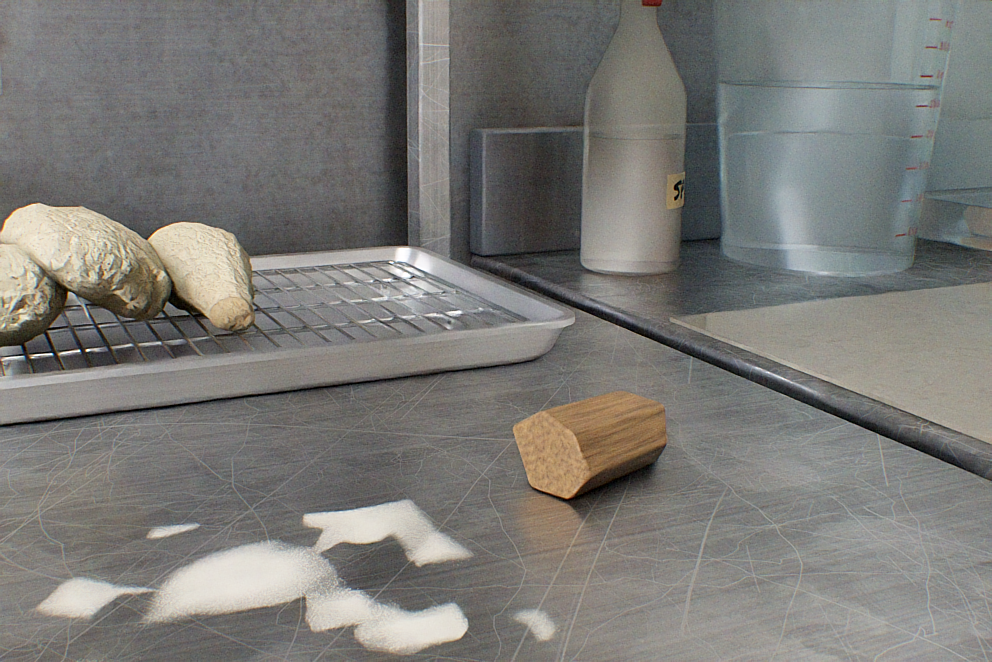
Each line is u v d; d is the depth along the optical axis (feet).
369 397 1.868
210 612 1.165
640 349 2.171
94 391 1.728
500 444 1.657
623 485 1.509
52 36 2.574
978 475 1.634
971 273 2.918
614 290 2.679
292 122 2.852
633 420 1.522
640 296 2.619
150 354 2.071
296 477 1.526
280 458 1.594
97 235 1.898
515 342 2.020
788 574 1.259
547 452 1.475
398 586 1.225
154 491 1.474
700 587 1.228
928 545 1.333
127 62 2.655
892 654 1.094
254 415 1.774
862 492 1.490
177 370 1.767
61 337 2.182
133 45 2.653
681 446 1.655
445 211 2.903
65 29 2.583
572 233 3.169
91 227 1.920
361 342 1.872
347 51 2.872
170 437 1.673
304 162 2.888
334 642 1.110
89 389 1.722
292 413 1.785
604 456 1.458
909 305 2.508
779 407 1.834
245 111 2.797
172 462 1.575
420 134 2.831
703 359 2.210
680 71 3.299
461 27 2.986
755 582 1.240
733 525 1.386
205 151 2.777
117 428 1.709
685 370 2.036
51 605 1.174
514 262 3.003
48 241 1.846
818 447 1.654
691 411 1.811
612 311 2.504
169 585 1.221
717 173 3.332
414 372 1.970
